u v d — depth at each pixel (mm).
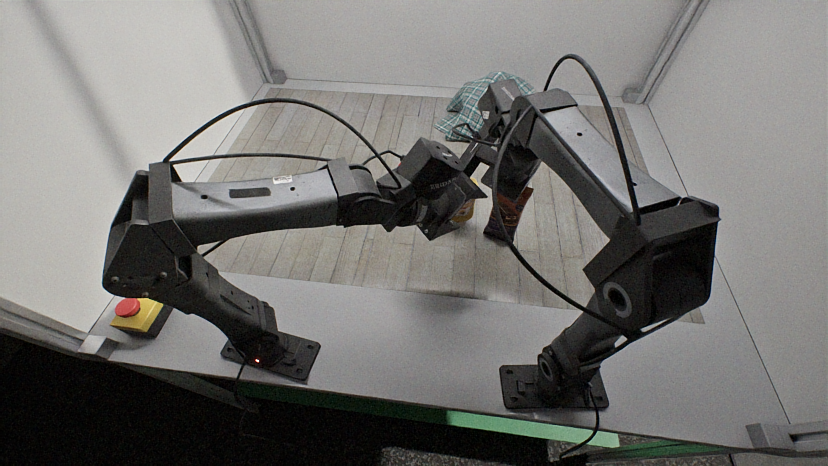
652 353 679
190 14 916
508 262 806
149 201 331
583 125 402
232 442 1354
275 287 780
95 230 721
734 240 756
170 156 358
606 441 1128
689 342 690
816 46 617
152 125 833
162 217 323
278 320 734
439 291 766
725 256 777
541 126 411
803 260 606
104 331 727
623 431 602
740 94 776
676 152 983
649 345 688
